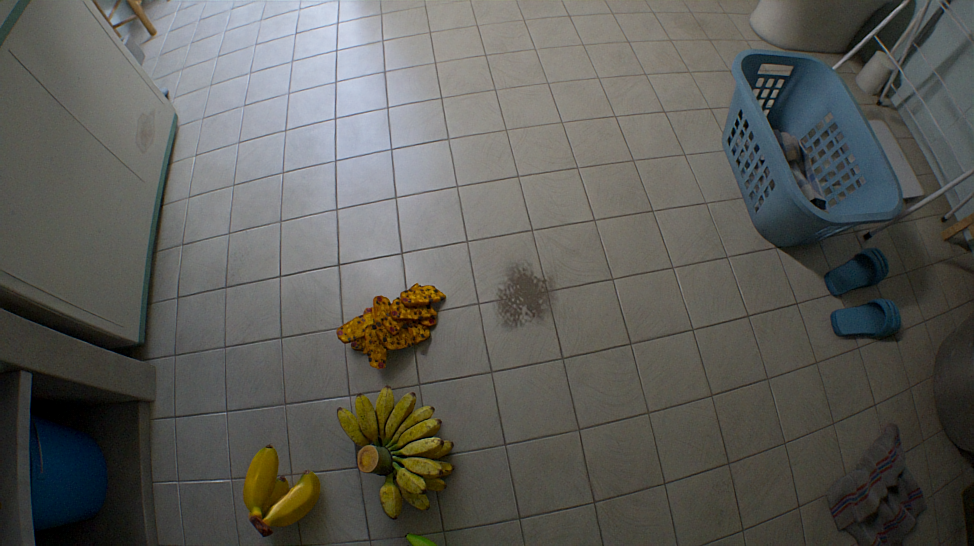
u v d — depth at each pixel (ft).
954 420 2.461
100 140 2.686
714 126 3.759
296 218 3.498
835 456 2.693
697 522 2.609
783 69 4.077
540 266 3.296
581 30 4.230
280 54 4.250
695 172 3.574
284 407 2.954
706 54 4.120
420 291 3.146
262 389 2.999
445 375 3.024
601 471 2.767
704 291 3.193
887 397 2.817
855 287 3.095
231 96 4.058
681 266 3.274
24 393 1.750
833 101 3.084
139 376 2.824
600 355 3.047
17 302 1.904
